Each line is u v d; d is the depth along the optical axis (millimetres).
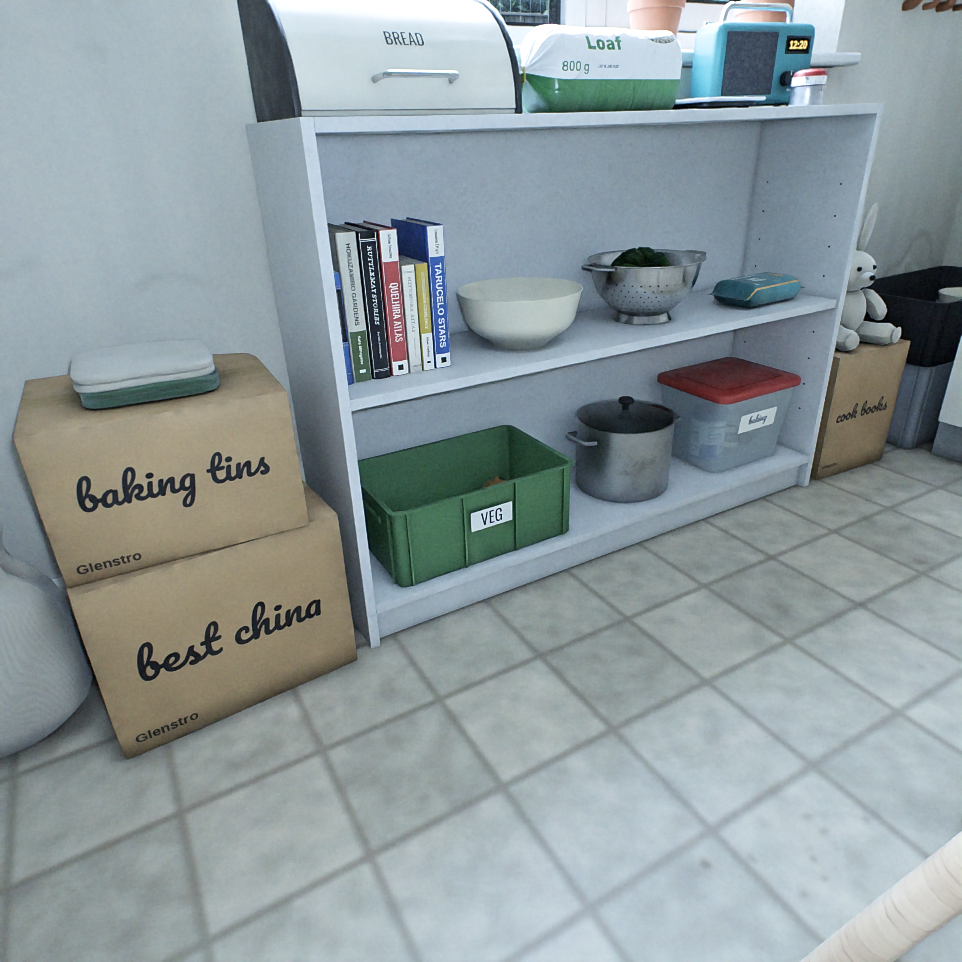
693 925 813
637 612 1339
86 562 942
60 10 988
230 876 886
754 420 1650
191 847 924
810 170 1567
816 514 1659
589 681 1174
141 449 921
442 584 1297
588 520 1490
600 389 1693
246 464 994
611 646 1253
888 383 1801
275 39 923
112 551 953
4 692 1012
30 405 955
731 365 1760
